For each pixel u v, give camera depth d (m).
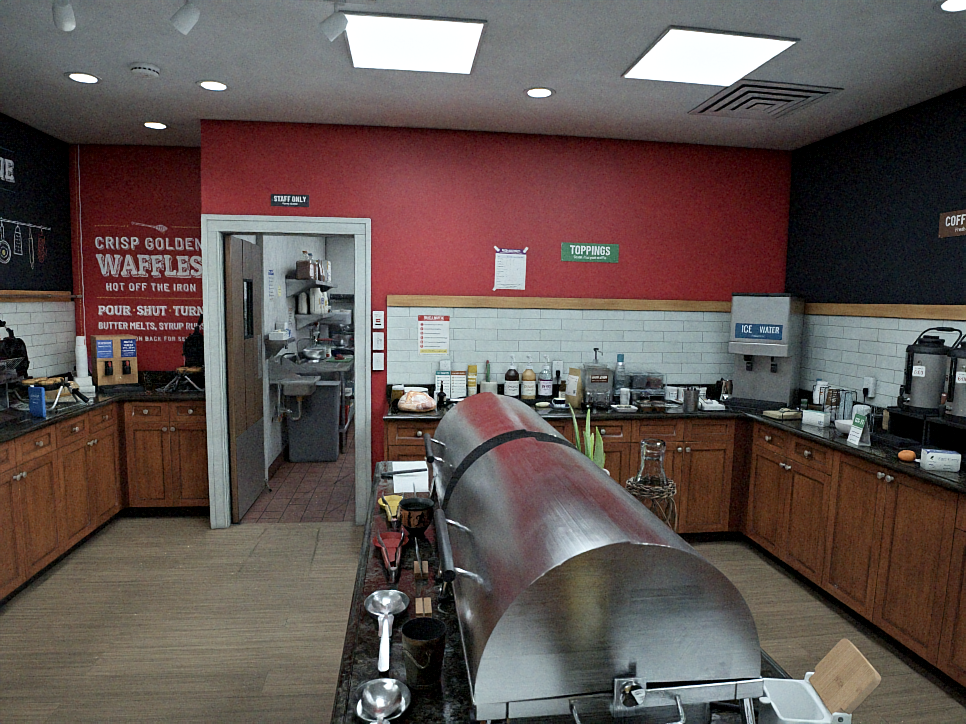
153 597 3.202
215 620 2.994
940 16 2.297
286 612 3.097
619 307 4.402
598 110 3.662
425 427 3.709
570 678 0.796
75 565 3.547
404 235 4.175
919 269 3.326
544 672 0.790
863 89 3.141
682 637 0.821
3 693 2.351
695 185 4.399
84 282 4.658
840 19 2.375
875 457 2.822
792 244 4.476
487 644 0.775
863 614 2.905
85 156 4.562
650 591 0.808
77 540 3.628
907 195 3.403
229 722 2.259
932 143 3.223
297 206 4.061
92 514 3.816
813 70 2.918
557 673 0.792
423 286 4.228
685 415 3.884
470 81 3.215
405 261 4.194
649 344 4.473
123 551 3.773
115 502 4.149
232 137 3.964
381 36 2.641
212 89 3.349
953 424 2.742
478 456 1.468
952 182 3.102
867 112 3.512
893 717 2.318
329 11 2.428
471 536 1.068
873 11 2.293
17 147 3.912
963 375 2.702
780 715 0.870
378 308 4.205
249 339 4.593
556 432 1.588
